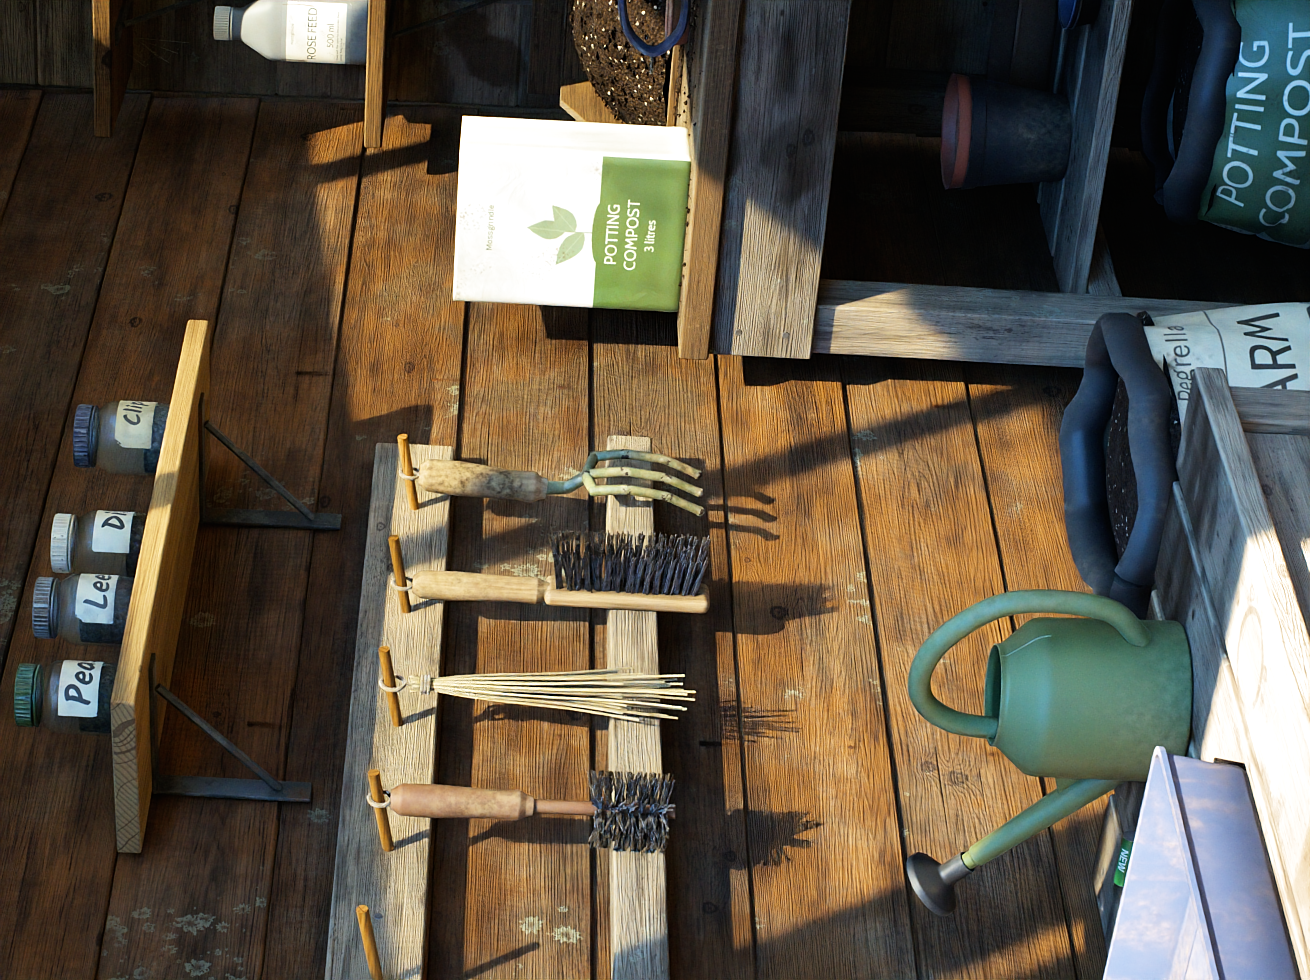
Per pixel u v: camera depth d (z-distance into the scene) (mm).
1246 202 3322
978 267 3580
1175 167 3308
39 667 2628
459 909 2597
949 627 2298
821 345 3281
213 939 2538
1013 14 3629
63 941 2519
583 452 3189
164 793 2682
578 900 2612
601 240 3241
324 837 2660
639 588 2890
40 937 2521
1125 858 2447
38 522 3018
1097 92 3242
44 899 2561
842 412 3288
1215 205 3343
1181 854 2170
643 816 2589
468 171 3201
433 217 3583
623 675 2749
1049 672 2291
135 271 3439
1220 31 3235
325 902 2589
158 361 3281
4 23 3715
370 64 3538
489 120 3261
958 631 2295
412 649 2851
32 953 2504
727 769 2775
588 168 3202
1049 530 3134
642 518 3015
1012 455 3249
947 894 2458
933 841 2715
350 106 3804
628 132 3260
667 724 2827
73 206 3552
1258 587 2115
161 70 3756
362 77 3768
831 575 3039
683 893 2632
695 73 3209
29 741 2737
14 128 3703
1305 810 1958
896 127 3729
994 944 2603
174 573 2800
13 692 2795
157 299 3390
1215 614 2257
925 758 2812
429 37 3740
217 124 3743
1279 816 2022
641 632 2860
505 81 3776
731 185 3156
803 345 3264
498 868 2643
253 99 3802
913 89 3704
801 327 3252
